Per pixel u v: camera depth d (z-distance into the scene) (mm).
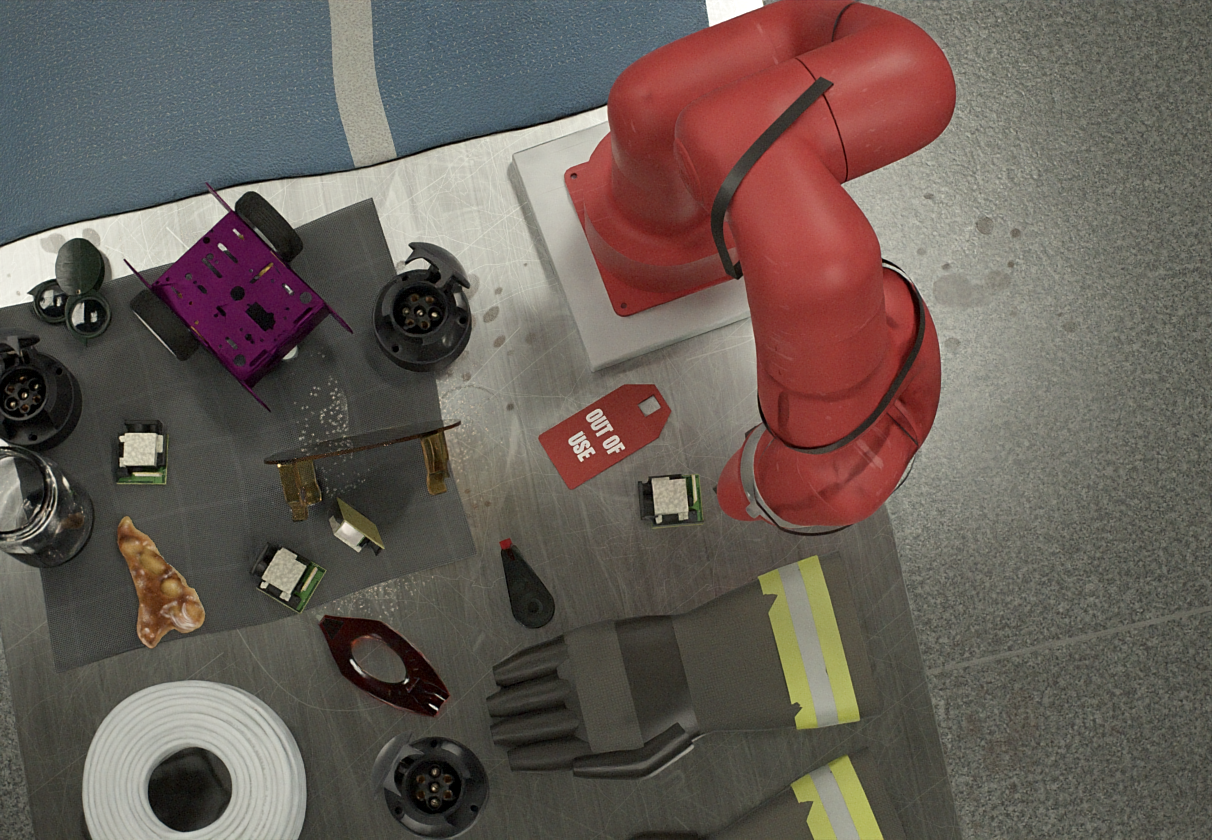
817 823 1526
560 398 1626
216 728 1513
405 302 1604
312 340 1638
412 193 1666
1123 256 2566
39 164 1672
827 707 1548
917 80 1185
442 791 1520
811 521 1357
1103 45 2632
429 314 1614
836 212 1141
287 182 1670
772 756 1561
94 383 1632
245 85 1686
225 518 1606
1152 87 2618
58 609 1590
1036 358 2537
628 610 1587
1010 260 2566
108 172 1669
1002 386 2529
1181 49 2630
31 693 1577
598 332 1620
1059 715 2436
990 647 2456
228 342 1595
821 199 1143
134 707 1519
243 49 1693
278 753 1510
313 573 1582
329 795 1557
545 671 1563
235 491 1611
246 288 1600
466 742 1566
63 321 1639
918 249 2570
